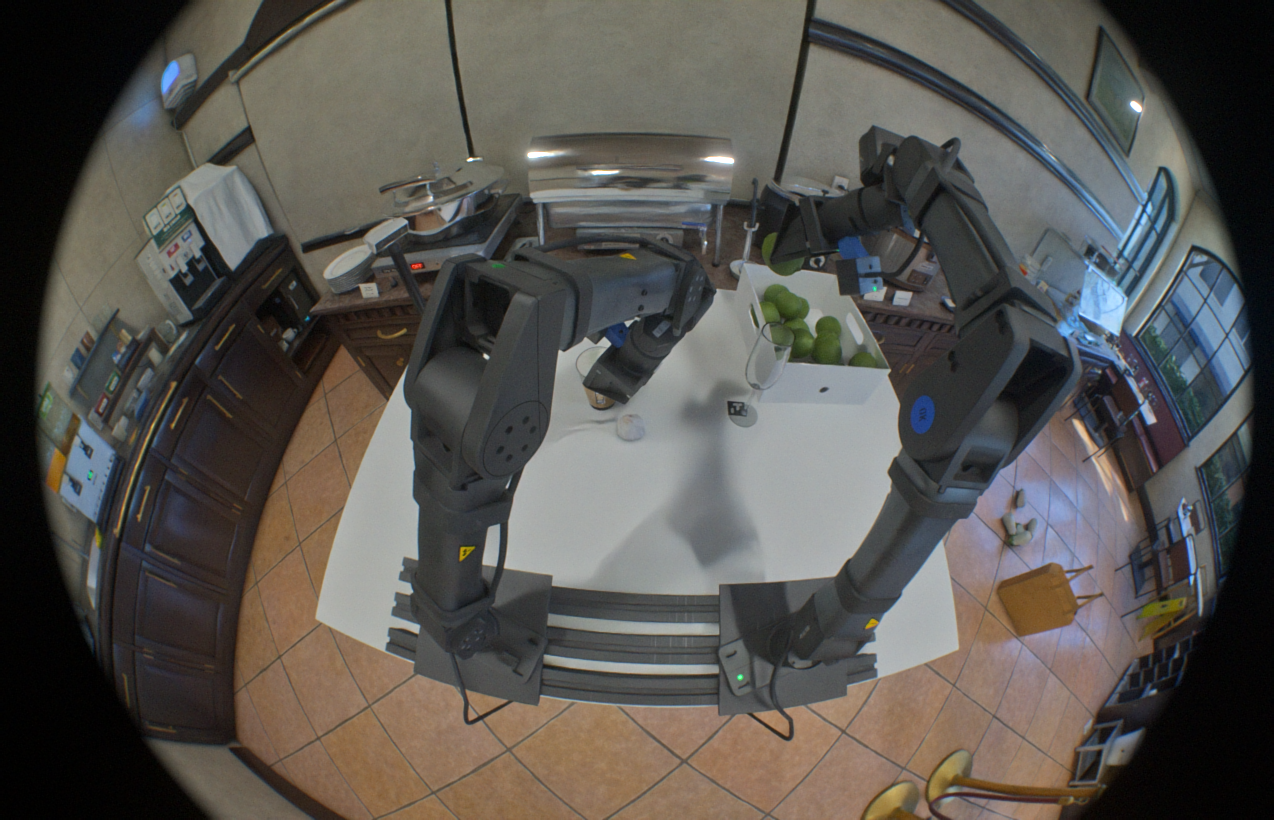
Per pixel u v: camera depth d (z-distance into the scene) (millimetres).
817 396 651
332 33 495
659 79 948
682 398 673
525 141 1130
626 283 259
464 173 882
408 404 205
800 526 523
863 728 809
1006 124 732
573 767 775
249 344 1111
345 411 1632
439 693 890
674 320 374
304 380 1572
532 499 543
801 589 421
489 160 1178
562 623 429
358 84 747
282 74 525
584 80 943
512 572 429
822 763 742
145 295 516
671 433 626
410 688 876
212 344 853
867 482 568
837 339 697
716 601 421
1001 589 1031
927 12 484
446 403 182
